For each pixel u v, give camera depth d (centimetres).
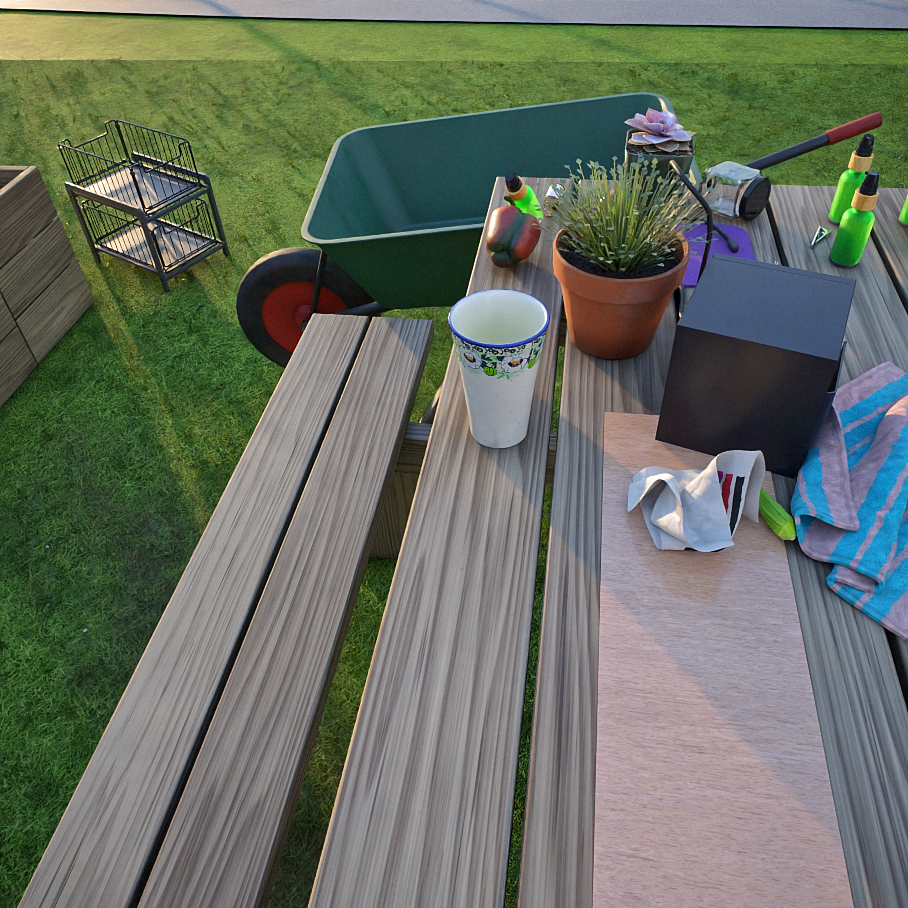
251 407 207.4
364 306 188.7
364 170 199.4
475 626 67.5
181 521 178.9
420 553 73.6
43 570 170.2
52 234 226.7
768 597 68.4
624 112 190.6
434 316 234.6
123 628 158.3
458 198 202.5
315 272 191.3
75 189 246.0
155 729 94.0
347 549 113.0
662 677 63.2
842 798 55.8
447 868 53.5
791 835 54.1
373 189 201.0
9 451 198.9
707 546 68.7
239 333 232.6
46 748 140.3
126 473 191.1
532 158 196.9
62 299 233.5
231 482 123.9
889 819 54.6
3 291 209.0
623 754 58.8
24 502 185.5
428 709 62.1
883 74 361.1
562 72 384.1
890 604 66.9
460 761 58.9
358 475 123.9
